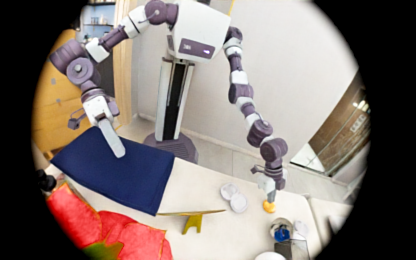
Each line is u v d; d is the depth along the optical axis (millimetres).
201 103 1385
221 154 1524
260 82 1129
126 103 1304
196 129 1589
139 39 1089
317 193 1347
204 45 532
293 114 1212
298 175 1561
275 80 1083
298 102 1132
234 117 1393
